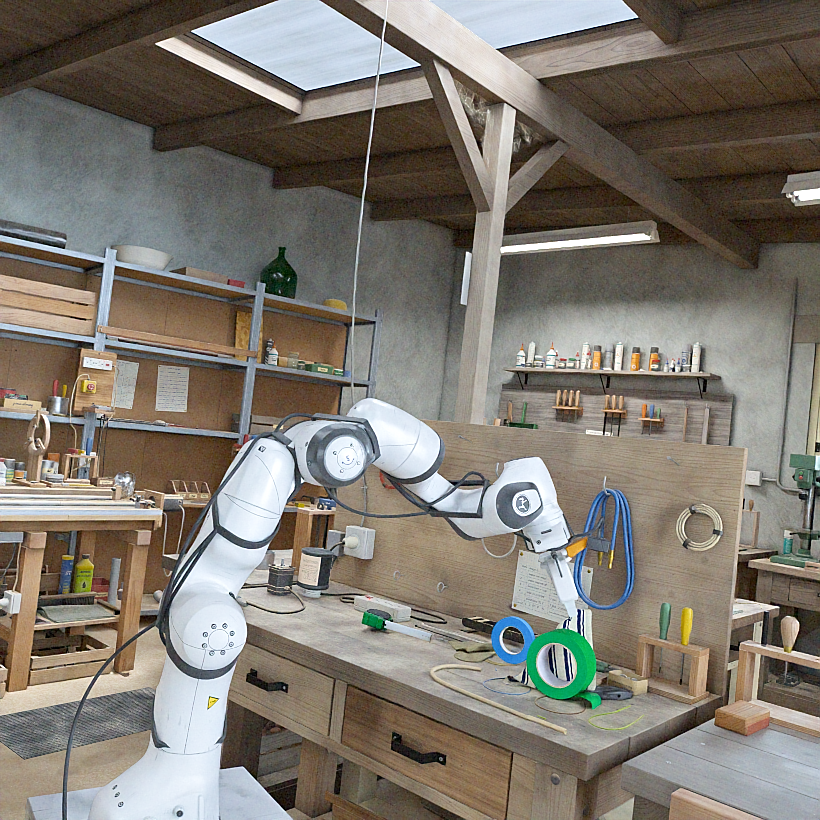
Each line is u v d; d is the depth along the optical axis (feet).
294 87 13.522
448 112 9.386
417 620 6.780
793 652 5.138
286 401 19.100
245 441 16.721
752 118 11.354
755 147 12.842
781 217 16.337
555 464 6.528
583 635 5.177
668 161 14.112
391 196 19.619
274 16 11.105
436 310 21.964
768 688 14.226
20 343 15.478
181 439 17.537
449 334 22.200
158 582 17.342
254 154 17.817
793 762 4.365
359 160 16.744
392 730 5.217
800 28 8.296
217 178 17.923
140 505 14.080
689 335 17.646
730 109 11.564
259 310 17.057
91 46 12.192
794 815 3.680
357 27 11.042
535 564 6.555
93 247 16.339
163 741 3.997
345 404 20.252
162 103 15.302
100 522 12.749
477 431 7.084
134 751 10.214
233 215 18.193
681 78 10.827
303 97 13.686
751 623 9.577
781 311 16.407
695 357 17.257
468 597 6.971
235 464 4.208
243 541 4.051
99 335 15.045
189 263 17.599
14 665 11.788
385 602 6.821
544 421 19.775
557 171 15.652
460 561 7.066
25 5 11.812
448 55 9.134
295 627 6.101
